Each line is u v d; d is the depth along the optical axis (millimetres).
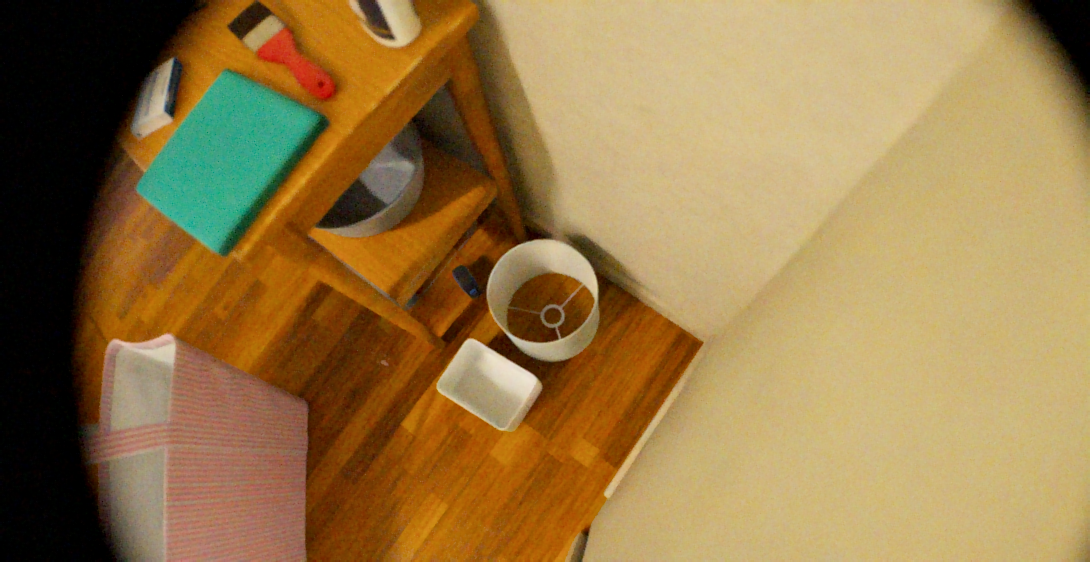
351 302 1065
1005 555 57
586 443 1002
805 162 448
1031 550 53
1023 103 139
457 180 824
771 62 374
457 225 805
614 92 531
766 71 385
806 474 139
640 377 1034
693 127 503
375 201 806
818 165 441
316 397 1016
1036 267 88
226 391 761
